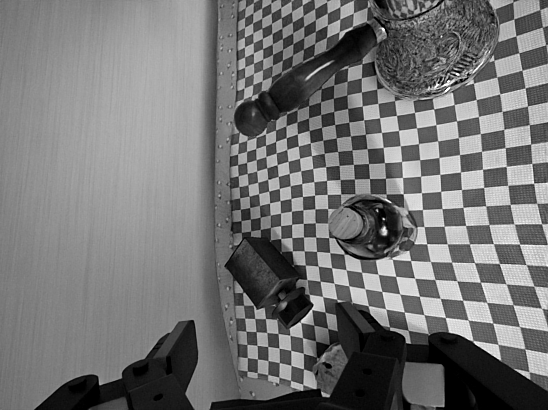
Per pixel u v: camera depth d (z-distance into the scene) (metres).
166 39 0.534
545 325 0.166
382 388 0.069
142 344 0.443
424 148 0.213
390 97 0.232
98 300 0.398
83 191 0.395
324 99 0.266
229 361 0.590
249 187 0.306
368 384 0.071
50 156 0.367
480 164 0.192
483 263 0.186
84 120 0.405
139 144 0.470
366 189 0.235
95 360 0.388
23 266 0.335
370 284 0.225
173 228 0.509
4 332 0.317
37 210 0.351
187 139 0.554
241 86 0.330
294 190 0.274
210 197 0.589
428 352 0.099
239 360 0.288
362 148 0.240
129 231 0.443
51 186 0.365
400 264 0.214
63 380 0.357
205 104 0.602
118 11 0.462
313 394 0.080
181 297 0.509
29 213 0.345
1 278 0.319
